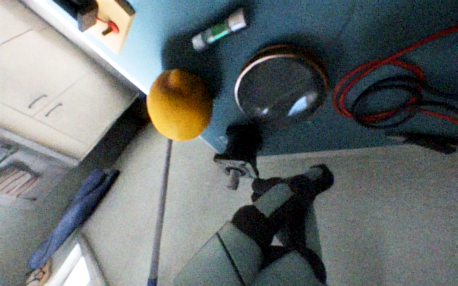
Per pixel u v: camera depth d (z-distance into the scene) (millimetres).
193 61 166
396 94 134
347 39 112
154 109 150
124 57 190
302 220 83
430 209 231
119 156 1921
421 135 155
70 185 1579
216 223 453
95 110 1357
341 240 271
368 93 133
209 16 126
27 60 1094
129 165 1399
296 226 81
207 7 121
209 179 589
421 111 132
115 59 197
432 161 258
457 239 204
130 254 625
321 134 201
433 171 251
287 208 76
